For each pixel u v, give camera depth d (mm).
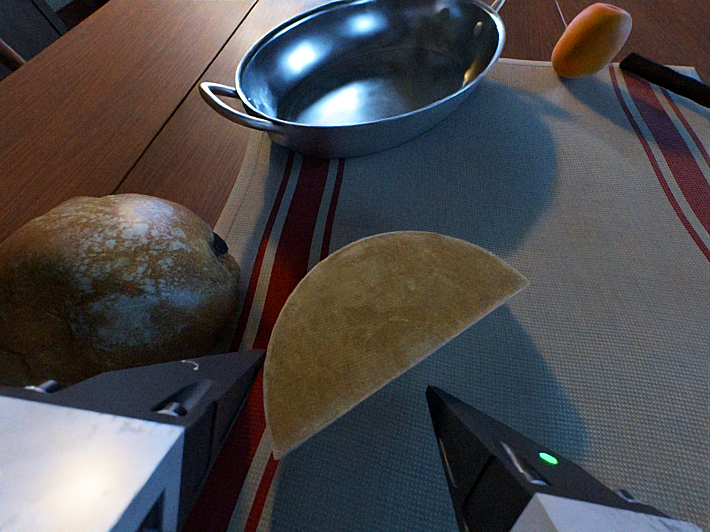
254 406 125
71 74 256
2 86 247
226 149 208
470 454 83
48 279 90
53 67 262
